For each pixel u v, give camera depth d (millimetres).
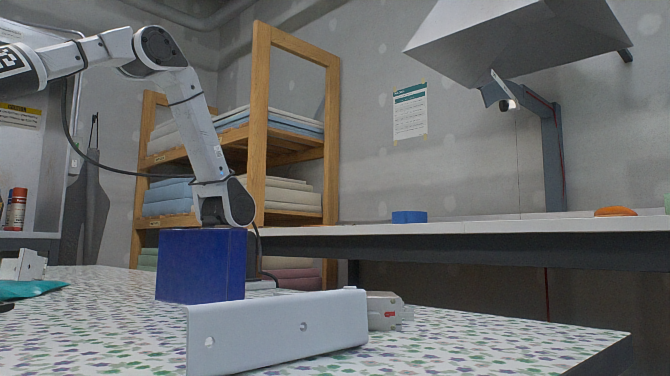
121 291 660
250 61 3439
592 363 298
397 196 2253
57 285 646
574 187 1658
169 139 2932
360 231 1351
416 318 447
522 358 289
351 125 2552
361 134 2486
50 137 2453
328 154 2508
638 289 1479
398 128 2298
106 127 3103
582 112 1669
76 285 744
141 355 283
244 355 244
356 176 2476
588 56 1545
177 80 669
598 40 1528
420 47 1545
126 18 3279
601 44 1519
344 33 2689
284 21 3167
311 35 2921
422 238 1240
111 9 3206
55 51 529
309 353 274
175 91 684
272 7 3302
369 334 362
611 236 910
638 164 1520
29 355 279
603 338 359
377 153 2384
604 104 1618
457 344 329
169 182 2899
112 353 287
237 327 244
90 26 3090
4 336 334
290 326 268
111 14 3203
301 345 271
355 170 2487
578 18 1502
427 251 1223
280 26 3196
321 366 263
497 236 1084
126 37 600
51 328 368
